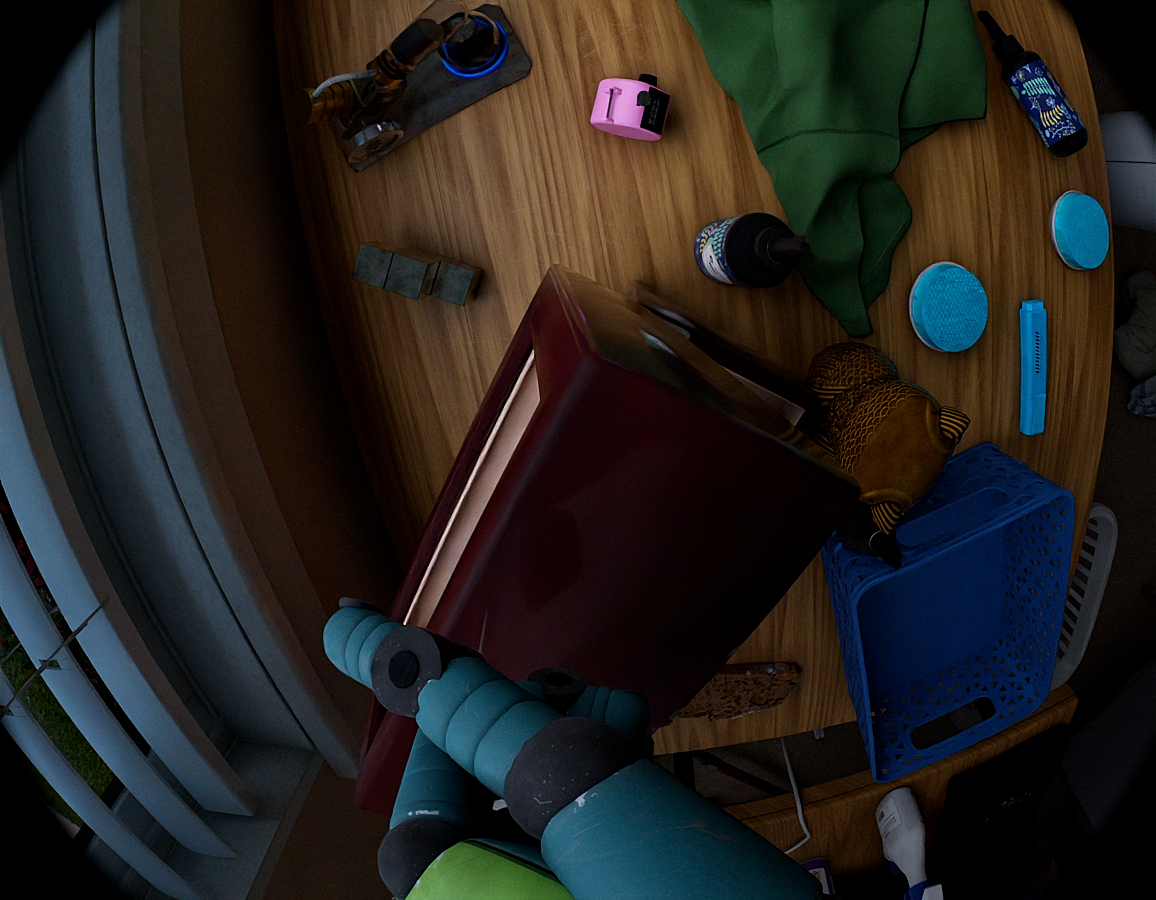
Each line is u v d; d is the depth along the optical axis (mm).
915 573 460
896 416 280
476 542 170
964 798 601
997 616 477
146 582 301
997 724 407
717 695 513
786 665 505
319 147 363
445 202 378
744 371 310
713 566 173
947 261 366
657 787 70
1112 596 1358
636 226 378
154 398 249
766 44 294
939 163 338
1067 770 1153
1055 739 573
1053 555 352
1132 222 398
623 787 69
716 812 67
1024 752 592
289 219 419
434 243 390
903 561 340
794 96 293
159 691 235
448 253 392
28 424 177
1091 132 299
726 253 303
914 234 362
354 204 380
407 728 195
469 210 380
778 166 338
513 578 166
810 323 395
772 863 58
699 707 523
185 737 245
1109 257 340
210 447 273
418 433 445
